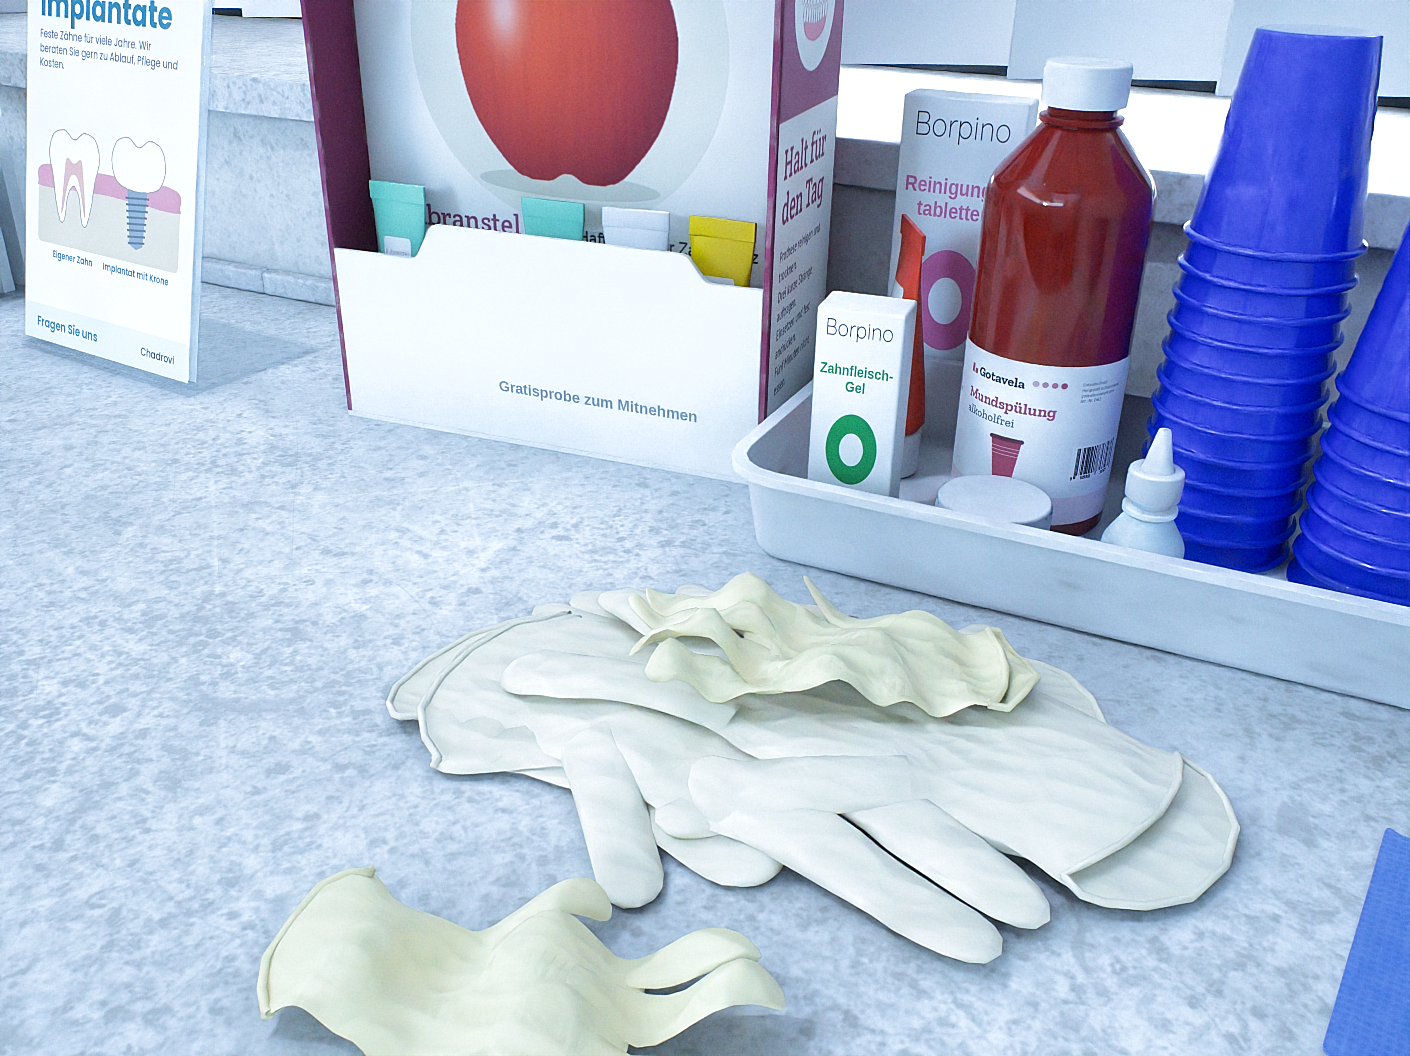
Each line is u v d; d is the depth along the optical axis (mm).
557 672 431
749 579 443
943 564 507
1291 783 419
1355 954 351
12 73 890
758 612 431
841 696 416
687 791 393
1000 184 512
